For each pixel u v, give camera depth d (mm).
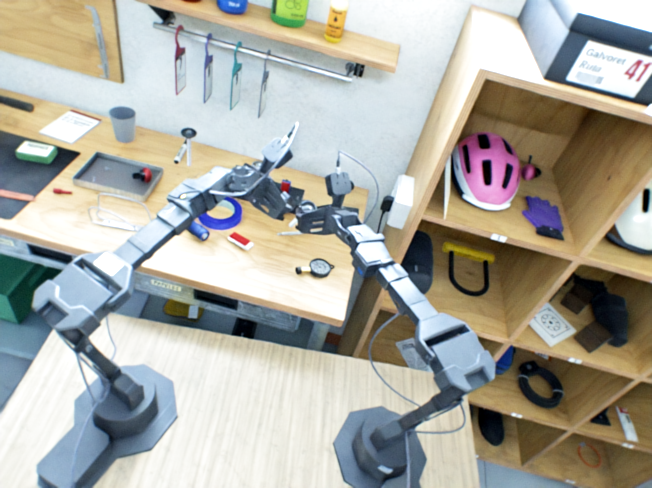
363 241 912
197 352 1162
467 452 1121
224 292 1156
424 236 1454
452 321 804
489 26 1033
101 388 971
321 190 1489
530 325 1399
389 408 1161
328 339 2155
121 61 1406
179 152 1452
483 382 758
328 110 1401
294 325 1298
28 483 901
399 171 1500
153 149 1463
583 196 1155
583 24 798
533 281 1294
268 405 1104
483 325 1372
